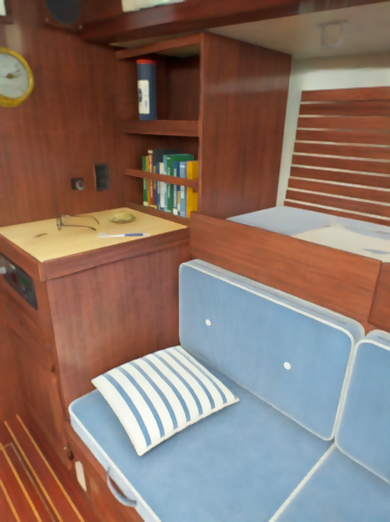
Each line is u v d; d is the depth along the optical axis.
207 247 1.312
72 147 1.500
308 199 1.682
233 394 1.161
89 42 1.424
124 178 1.720
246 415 1.154
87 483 1.175
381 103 1.387
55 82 1.380
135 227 1.431
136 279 1.252
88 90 1.477
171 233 1.287
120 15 1.211
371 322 0.927
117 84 1.557
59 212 1.543
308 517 0.858
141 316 1.322
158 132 1.435
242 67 1.311
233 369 1.279
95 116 1.530
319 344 0.984
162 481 0.934
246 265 1.195
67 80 1.408
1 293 1.404
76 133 1.495
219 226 1.240
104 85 1.518
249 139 1.456
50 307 1.052
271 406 1.194
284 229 1.315
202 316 1.332
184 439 1.059
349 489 0.927
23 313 1.262
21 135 1.351
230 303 1.202
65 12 1.284
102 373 1.269
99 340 1.216
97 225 1.446
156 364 1.206
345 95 1.477
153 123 1.443
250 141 1.464
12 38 1.241
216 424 1.116
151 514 0.878
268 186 1.646
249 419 1.138
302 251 1.023
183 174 1.480
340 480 0.950
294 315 1.022
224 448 1.034
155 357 1.250
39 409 1.459
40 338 1.146
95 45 1.444
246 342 1.192
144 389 1.095
